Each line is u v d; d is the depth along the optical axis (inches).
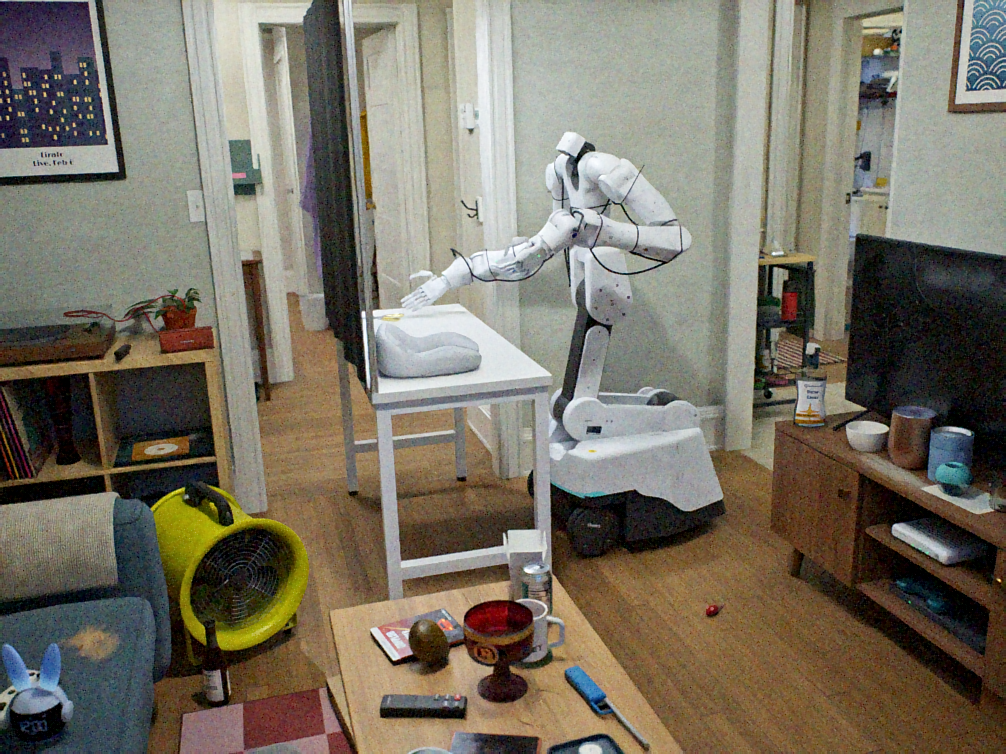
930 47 105.93
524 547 81.16
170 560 101.13
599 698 64.65
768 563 121.00
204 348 120.66
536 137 141.29
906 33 109.40
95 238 127.54
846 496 100.87
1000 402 89.69
